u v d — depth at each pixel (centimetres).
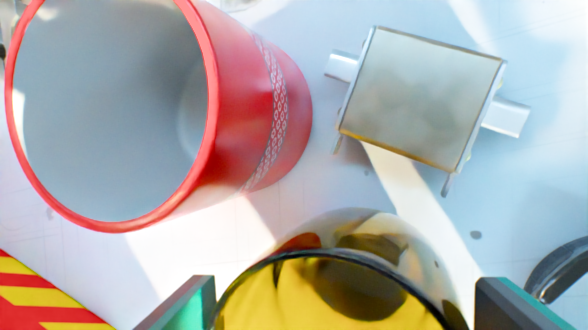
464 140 13.6
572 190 15.1
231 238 20.4
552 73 15.0
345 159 18.0
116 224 11.0
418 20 16.6
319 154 18.4
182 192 10.1
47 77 13.1
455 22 16.1
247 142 11.6
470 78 13.4
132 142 16.9
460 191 16.4
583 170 14.9
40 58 12.6
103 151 15.1
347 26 17.6
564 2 14.8
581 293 15.2
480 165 16.1
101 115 15.5
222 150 10.3
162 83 18.7
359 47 17.5
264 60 13.1
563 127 15.0
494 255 16.2
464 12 15.9
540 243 15.6
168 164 18.3
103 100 15.6
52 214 24.8
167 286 22.0
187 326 10.2
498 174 15.9
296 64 18.1
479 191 16.2
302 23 18.3
